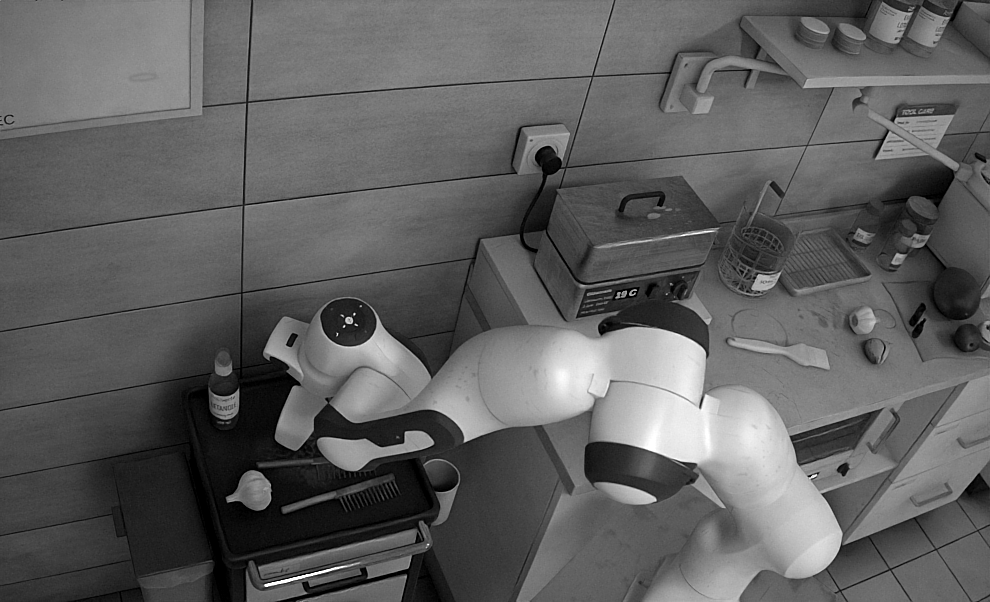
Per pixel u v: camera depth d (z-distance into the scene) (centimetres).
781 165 209.8
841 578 270.7
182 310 170.2
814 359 198.2
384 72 152.0
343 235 173.5
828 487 232.4
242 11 134.1
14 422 171.8
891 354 206.0
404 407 114.5
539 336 103.4
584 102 173.7
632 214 168.6
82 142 137.9
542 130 171.2
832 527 119.9
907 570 276.8
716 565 132.5
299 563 154.9
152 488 161.2
